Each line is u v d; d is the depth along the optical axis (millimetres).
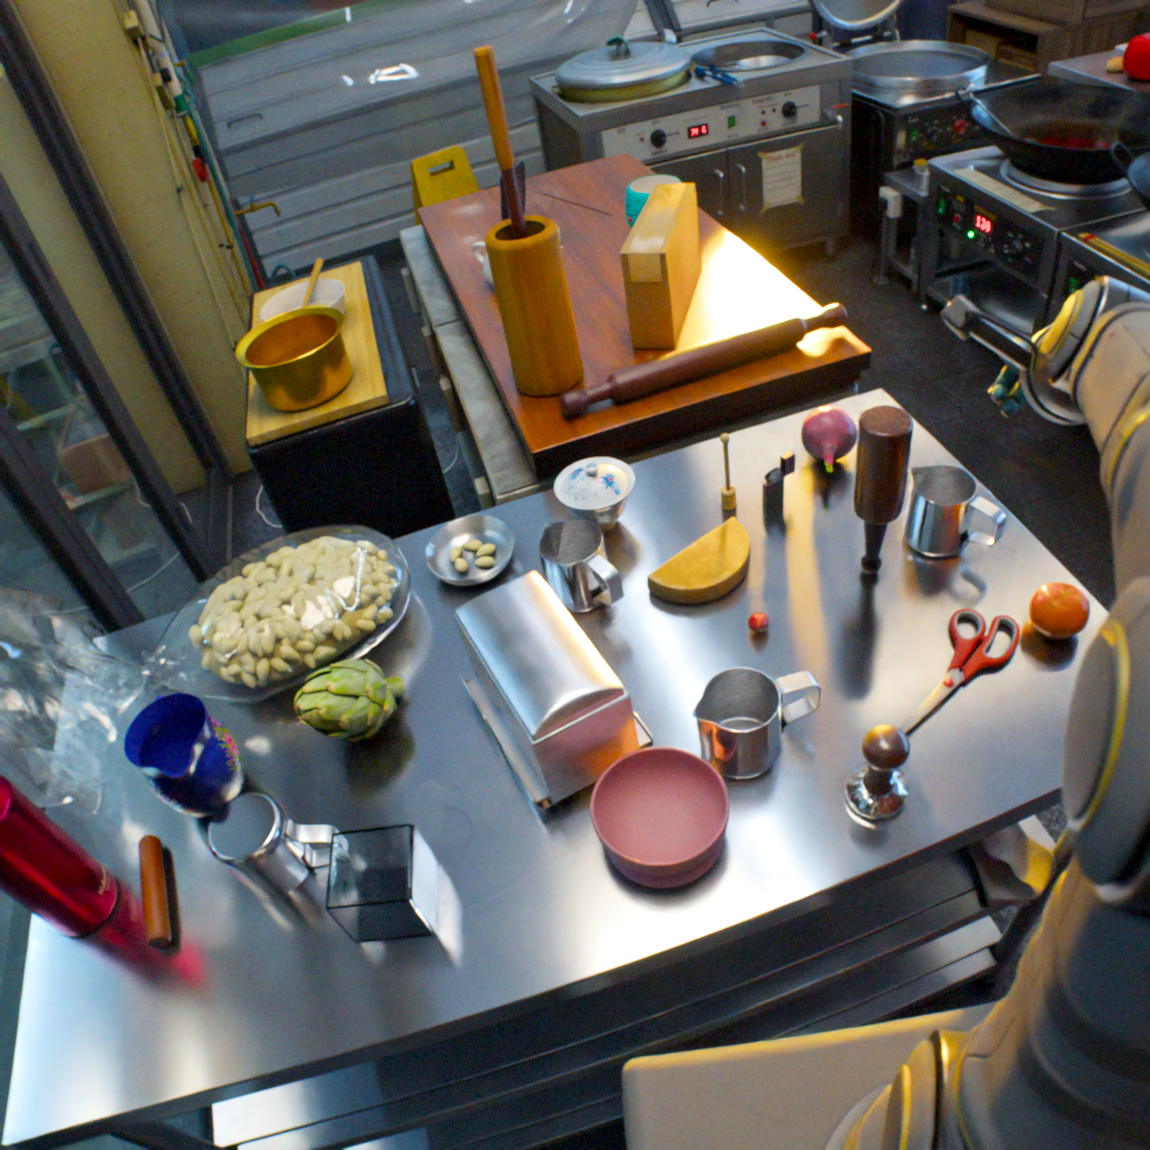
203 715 884
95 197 2091
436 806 860
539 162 3795
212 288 2368
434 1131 1223
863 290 3038
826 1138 488
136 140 2078
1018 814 764
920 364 2661
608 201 1860
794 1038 540
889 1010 1247
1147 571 225
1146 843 177
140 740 847
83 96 1969
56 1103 684
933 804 772
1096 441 333
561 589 989
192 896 822
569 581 976
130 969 772
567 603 1002
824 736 845
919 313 2876
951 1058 339
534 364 1291
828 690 883
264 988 744
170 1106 684
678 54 2702
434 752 908
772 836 779
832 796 797
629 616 1000
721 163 2803
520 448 1365
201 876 838
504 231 1222
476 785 871
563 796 822
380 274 1650
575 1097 1234
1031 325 2507
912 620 928
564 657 790
